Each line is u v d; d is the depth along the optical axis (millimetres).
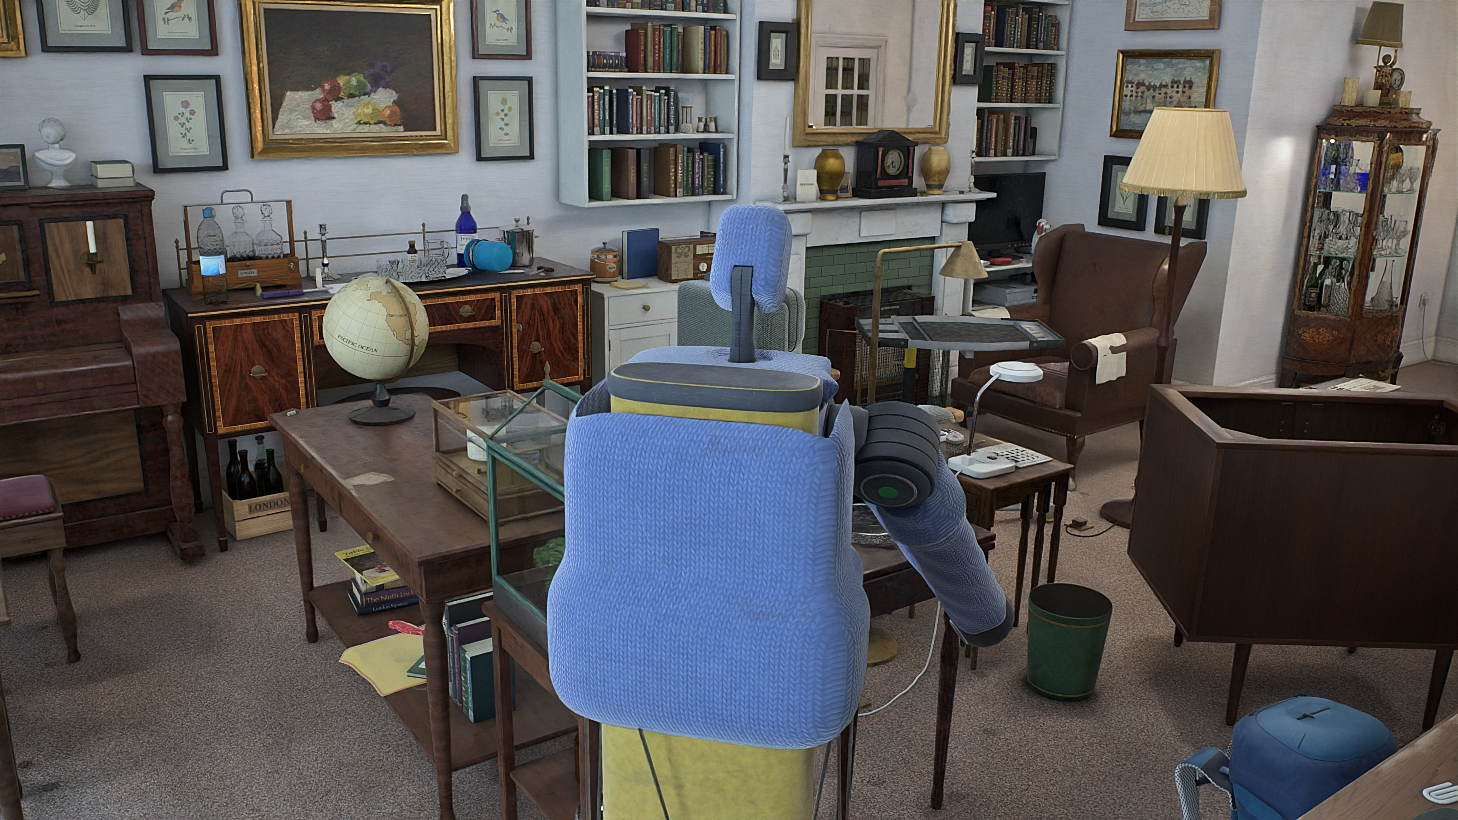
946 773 2932
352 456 3011
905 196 5713
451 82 4761
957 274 3392
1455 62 6864
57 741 2980
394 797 2793
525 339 4702
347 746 3002
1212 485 2914
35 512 3227
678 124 5434
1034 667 3309
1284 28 5719
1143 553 3453
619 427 1478
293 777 2861
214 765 2900
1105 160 6415
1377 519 2910
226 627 3633
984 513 3311
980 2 5941
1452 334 7502
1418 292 7294
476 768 2920
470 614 2888
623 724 1583
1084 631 3192
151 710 3144
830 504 1449
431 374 5081
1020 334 4686
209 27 4205
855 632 1509
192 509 4043
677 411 1509
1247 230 5956
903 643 3616
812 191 5455
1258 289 6156
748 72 5276
